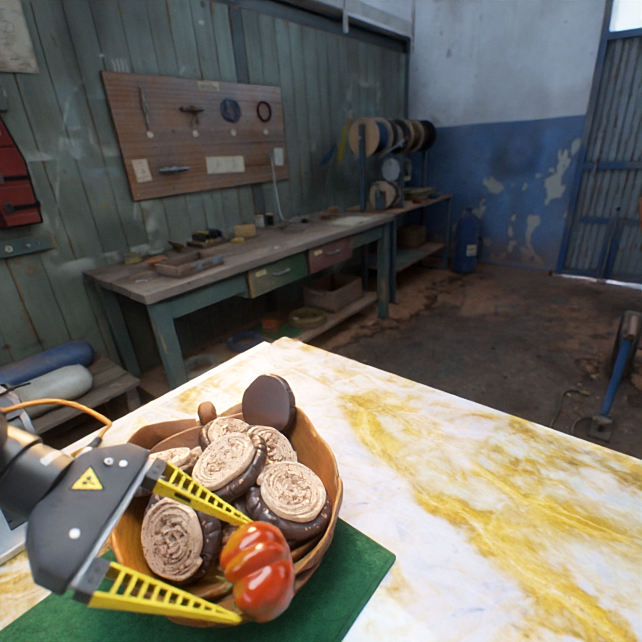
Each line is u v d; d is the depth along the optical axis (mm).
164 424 627
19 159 1568
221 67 2293
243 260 1890
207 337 2676
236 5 2279
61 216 1828
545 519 510
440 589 438
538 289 3589
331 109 3124
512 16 3428
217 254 1840
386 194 3110
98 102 1837
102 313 2082
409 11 3956
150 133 2042
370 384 833
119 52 1857
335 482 493
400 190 3165
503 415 710
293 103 2796
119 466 309
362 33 3273
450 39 3814
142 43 1927
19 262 1738
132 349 2125
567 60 3299
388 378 849
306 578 410
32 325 1844
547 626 396
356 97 3335
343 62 3108
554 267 3980
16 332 1789
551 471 583
